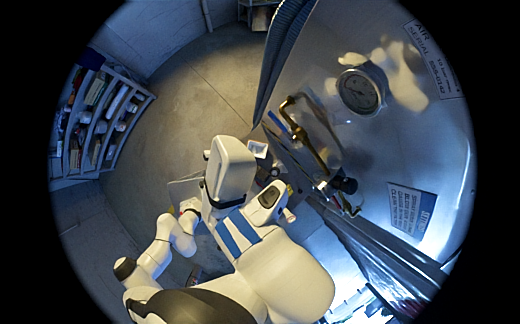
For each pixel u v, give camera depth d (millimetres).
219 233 126
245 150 167
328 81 153
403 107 68
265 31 1303
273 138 738
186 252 412
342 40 72
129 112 1123
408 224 128
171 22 547
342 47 81
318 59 129
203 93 1452
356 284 2913
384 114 104
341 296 2913
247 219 134
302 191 800
